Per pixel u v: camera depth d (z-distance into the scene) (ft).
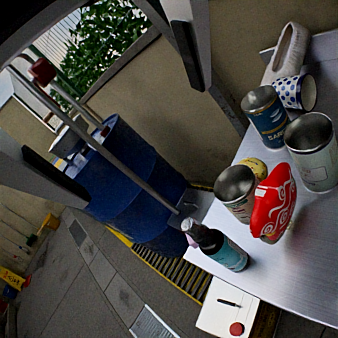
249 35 1.869
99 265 6.897
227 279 1.008
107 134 3.515
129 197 3.514
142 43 2.715
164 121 4.352
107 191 3.345
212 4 1.781
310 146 1.016
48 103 2.054
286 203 0.792
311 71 1.528
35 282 9.925
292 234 0.922
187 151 4.946
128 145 3.524
